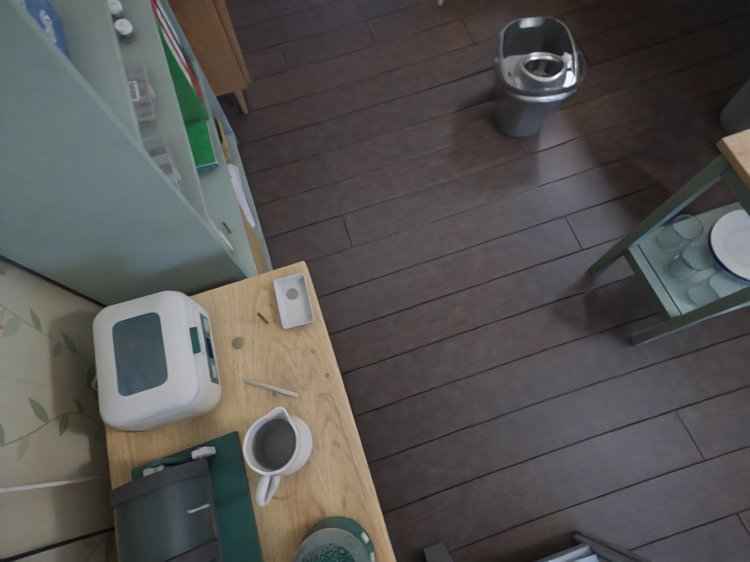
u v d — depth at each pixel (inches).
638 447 57.64
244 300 34.01
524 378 60.62
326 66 78.94
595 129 73.16
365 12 82.56
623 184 69.77
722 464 56.91
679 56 77.10
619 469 56.87
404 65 78.56
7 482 25.39
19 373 28.53
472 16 81.51
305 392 31.64
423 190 70.53
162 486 24.02
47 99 20.76
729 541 54.35
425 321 63.54
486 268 65.94
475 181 70.79
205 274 39.55
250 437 26.59
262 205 70.37
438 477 56.93
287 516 29.18
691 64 76.49
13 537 24.79
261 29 81.83
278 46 80.57
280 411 26.70
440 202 69.75
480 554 54.24
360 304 64.63
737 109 69.12
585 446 57.76
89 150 23.86
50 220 27.65
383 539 28.62
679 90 74.95
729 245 54.85
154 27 41.32
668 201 48.08
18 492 25.87
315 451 30.37
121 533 23.75
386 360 61.87
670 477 56.51
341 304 64.71
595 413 59.00
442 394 60.18
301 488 29.67
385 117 75.23
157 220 30.67
